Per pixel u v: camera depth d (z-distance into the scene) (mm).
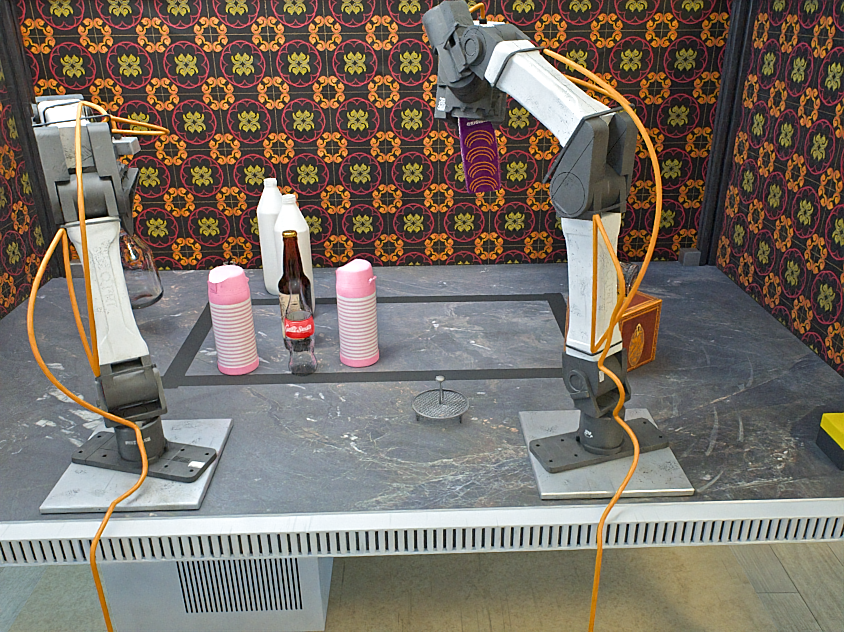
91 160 989
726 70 1596
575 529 920
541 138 1659
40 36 1534
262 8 1526
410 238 1747
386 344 1379
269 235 1541
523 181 1699
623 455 1017
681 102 1636
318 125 1630
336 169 1672
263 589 1422
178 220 1709
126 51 1552
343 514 935
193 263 1754
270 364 1308
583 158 870
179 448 1031
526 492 967
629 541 931
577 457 1004
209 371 1285
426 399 1149
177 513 933
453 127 1642
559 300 1570
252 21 1536
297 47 1560
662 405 1168
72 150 972
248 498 959
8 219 1534
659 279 1681
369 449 1061
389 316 1499
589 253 928
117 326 965
